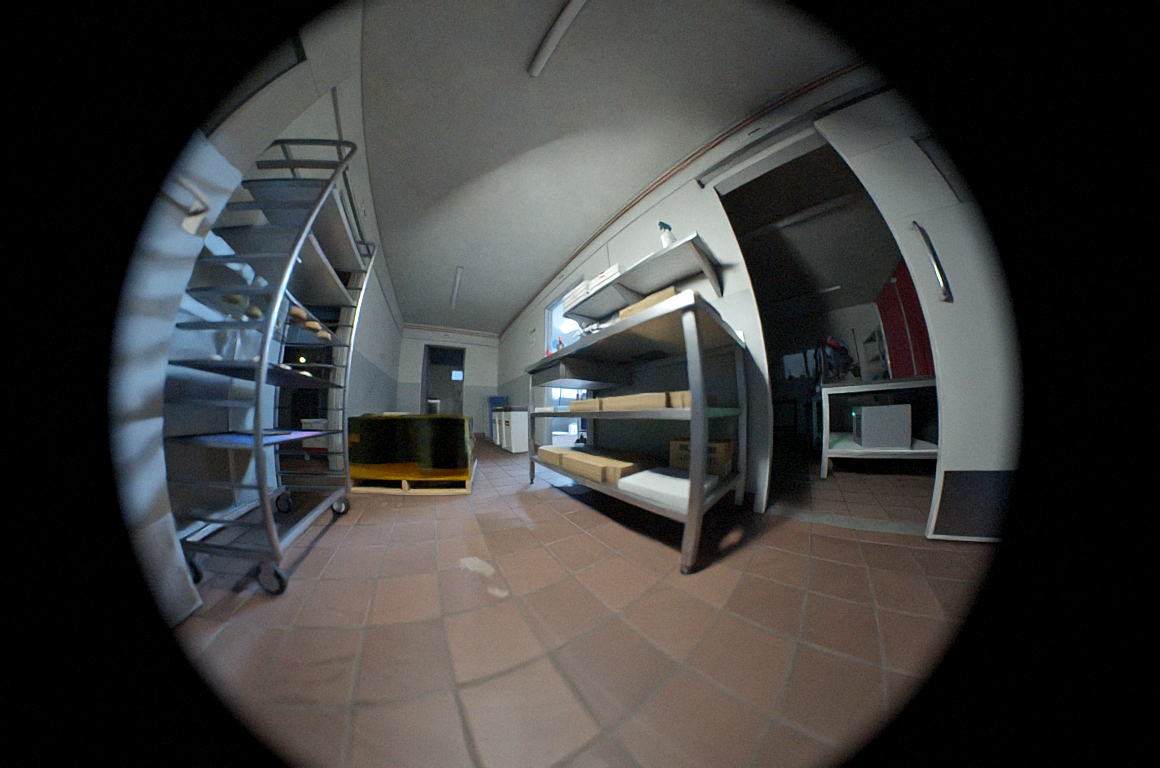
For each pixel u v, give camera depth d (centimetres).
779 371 348.4
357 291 146.1
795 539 51.1
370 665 17.0
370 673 15.4
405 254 200.1
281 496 52.1
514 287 311.8
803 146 38.2
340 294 65.9
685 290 119.6
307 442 134.0
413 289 278.8
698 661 23.1
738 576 44.7
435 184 121.2
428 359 460.5
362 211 106.1
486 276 276.1
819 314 269.5
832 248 125.9
